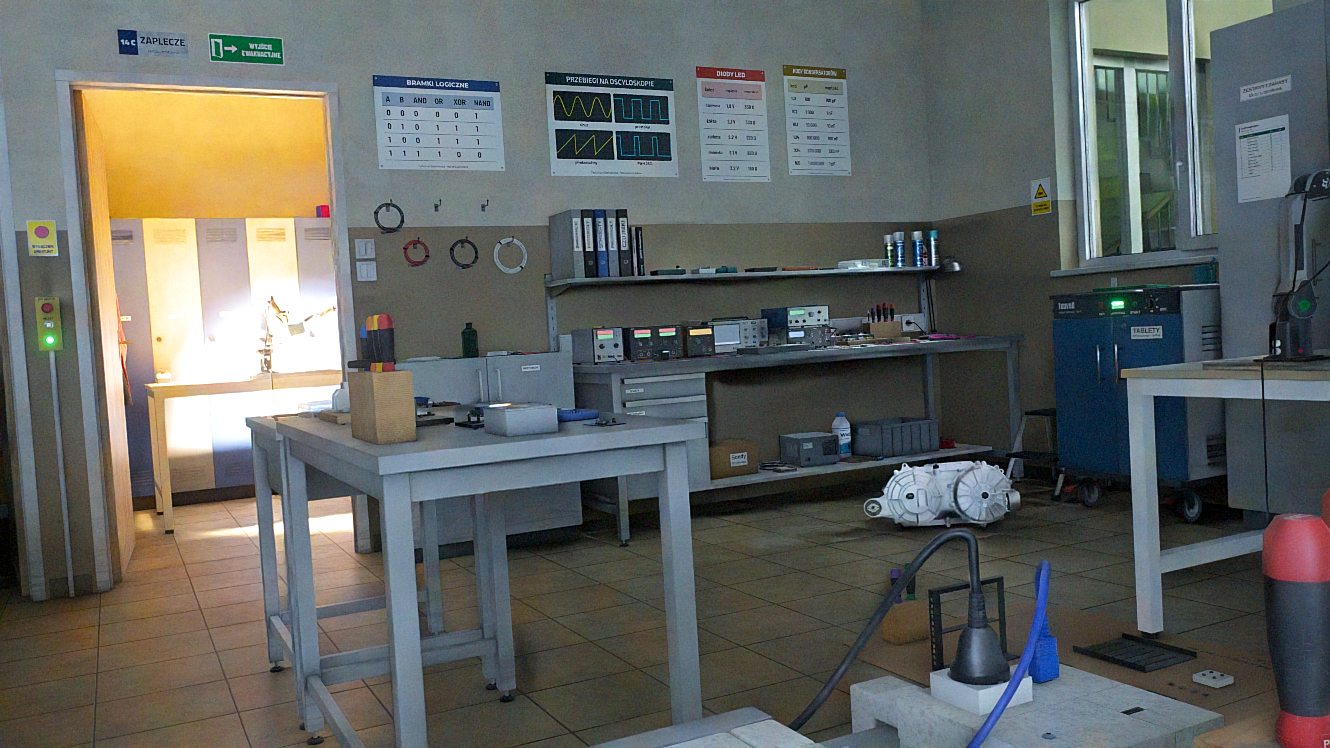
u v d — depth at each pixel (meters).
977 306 6.063
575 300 5.316
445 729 2.579
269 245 6.995
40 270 4.271
